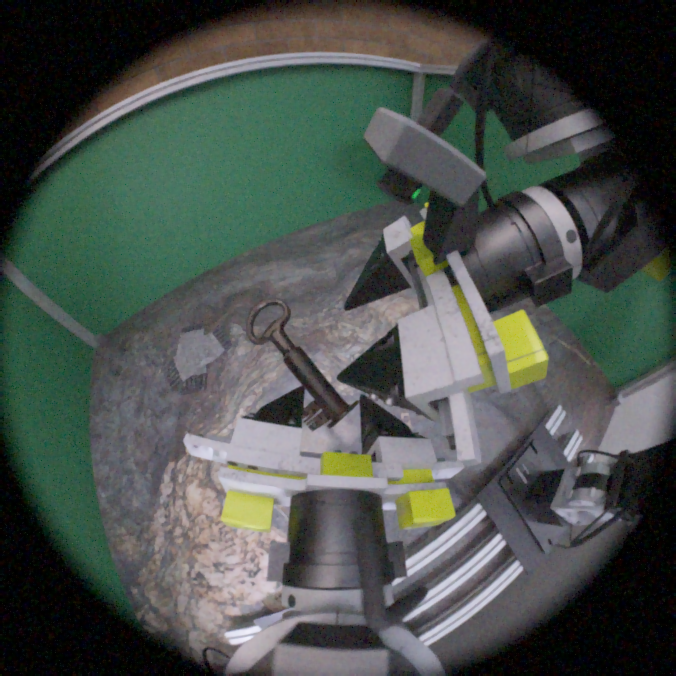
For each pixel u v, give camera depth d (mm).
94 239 379
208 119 346
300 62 300
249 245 714
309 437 416
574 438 325
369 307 566
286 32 317
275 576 74
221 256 685
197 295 633
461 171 53
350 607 57
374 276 170
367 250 685
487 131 410
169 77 296
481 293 98
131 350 543
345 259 666
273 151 503
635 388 304
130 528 296
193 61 291
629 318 300
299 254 692
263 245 735
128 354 537
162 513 326
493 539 262
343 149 590
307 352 510
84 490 293
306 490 107
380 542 88
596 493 143
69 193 253
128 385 483
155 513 324
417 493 113
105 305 525
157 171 375
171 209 474
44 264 301
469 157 519
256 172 531
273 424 137
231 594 251
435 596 224
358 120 520
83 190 276
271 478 108
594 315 403
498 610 584
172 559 275
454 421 76
